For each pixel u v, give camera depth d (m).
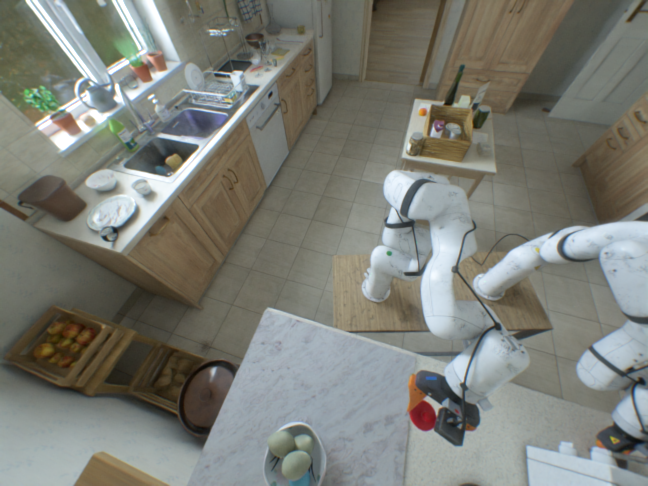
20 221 1.241
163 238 1.408
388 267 0.829
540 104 3.281
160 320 1.899
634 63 2.507
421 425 0.540
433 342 1.736
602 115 2.918
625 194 1.971
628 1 2.466
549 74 3.088
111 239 1.207
